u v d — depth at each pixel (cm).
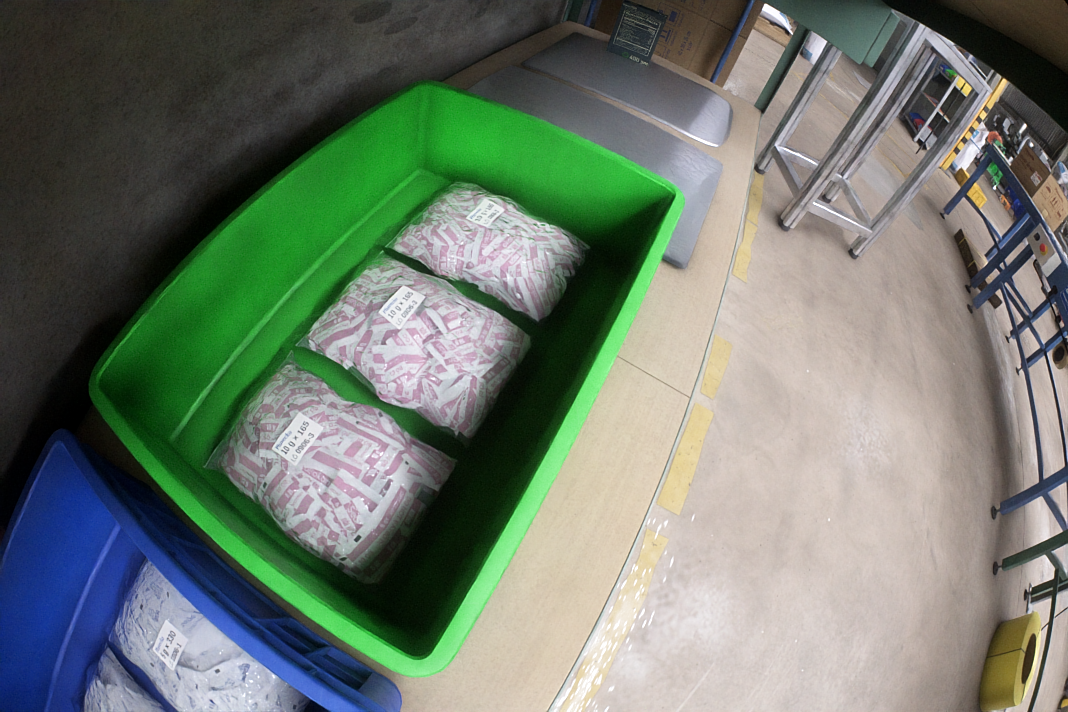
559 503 53.8
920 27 52.8
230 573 39.6
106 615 31.7
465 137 64.3
